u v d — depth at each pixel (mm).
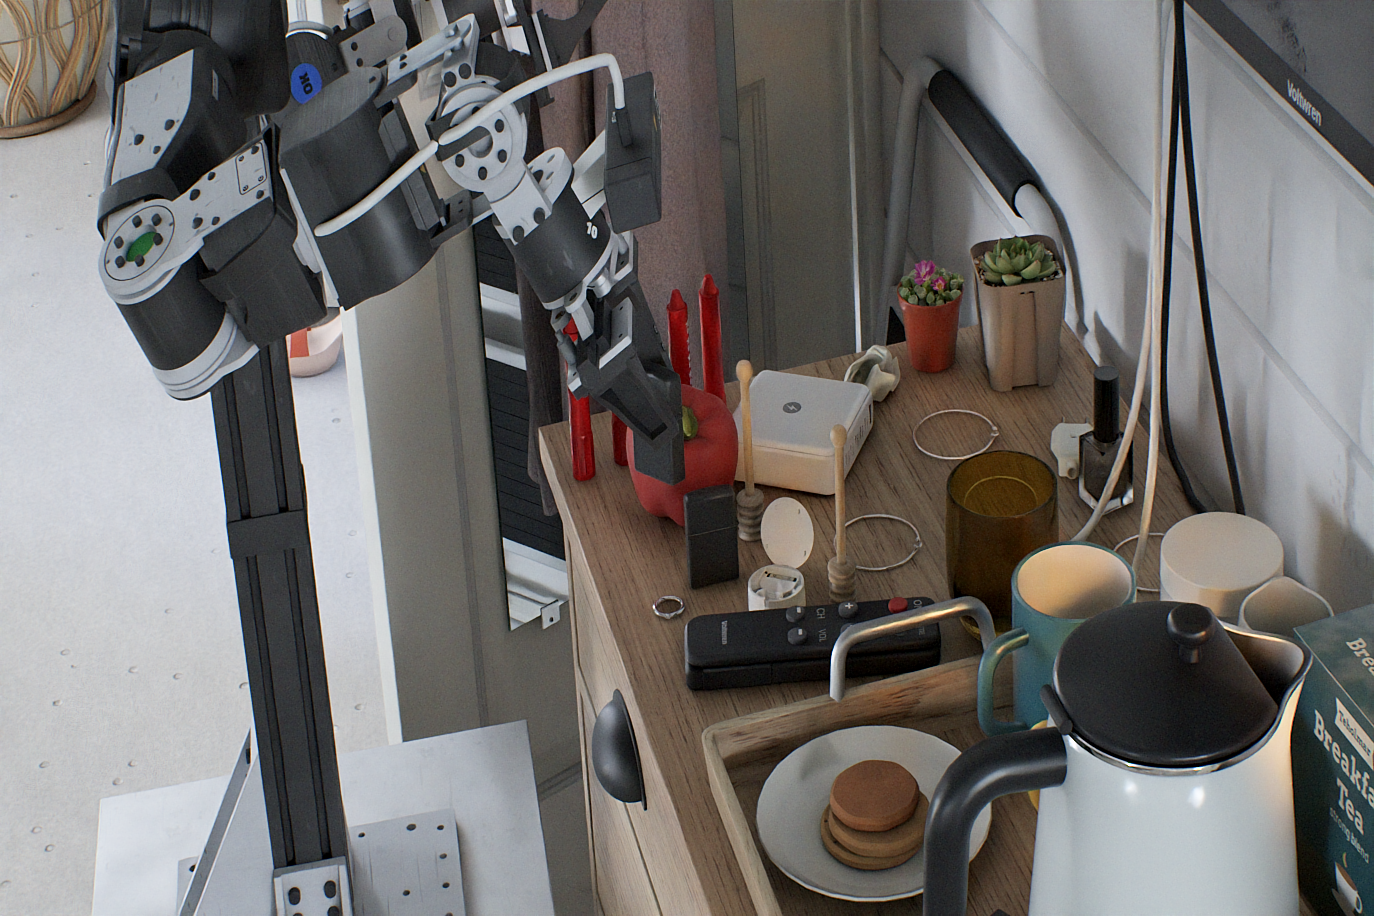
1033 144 2214
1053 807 1313
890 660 1742
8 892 3103
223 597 3566
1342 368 1683
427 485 2546
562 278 1557
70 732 3349
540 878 2217
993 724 1611
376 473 2506
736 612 1779
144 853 2290
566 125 2452
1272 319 1780
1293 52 1375
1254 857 1281
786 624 1763
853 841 1569
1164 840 1268
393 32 2098
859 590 1829
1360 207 1627
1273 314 1777
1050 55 2143
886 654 1741
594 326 1549
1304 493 1767
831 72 2710
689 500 1822
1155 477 1725
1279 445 1797
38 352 4174
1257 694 1281
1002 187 2223
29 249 4472
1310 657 1316
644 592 1849
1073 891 1305
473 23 1550
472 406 2560
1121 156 2016
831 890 1548
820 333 2801
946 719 1687
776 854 1573
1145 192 1977
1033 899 1353
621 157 1520
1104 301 2096
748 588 1812
